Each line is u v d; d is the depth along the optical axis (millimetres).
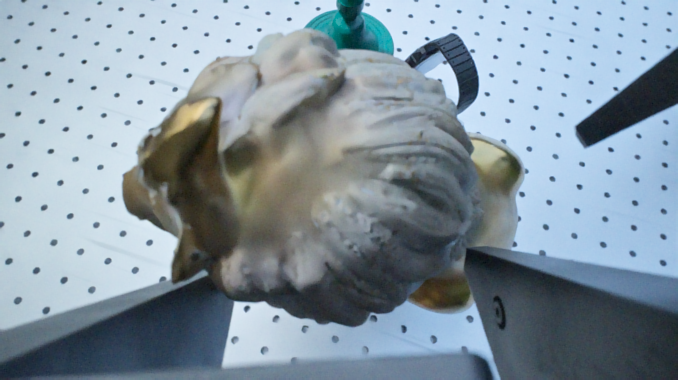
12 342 59
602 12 494
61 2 474
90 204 384
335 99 96
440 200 110
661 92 91
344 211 91
